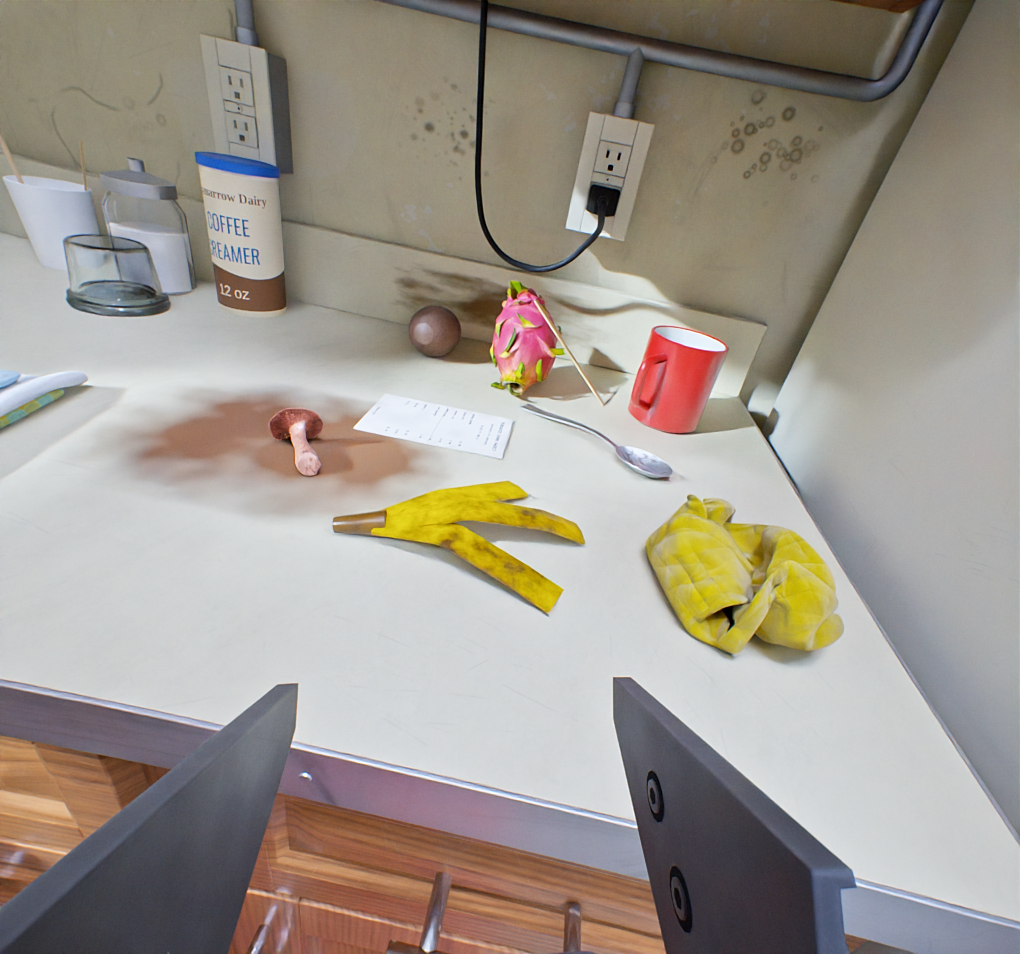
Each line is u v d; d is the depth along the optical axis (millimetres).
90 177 665
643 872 224
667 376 522
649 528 393
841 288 565
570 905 293
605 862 224
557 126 590
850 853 216
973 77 441
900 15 514
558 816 210
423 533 312
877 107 549
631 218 628
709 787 76
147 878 63
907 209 482
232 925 87
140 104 635
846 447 486
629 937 320
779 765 243
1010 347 337
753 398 722
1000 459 324
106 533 289
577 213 592
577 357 703
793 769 243
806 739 258
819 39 529
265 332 592
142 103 634
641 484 449
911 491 391
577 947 279
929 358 405
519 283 574
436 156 620
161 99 629
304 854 324
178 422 399
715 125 572
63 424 369
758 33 531
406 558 317
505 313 564
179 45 600
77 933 52
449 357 631
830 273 631
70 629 237
